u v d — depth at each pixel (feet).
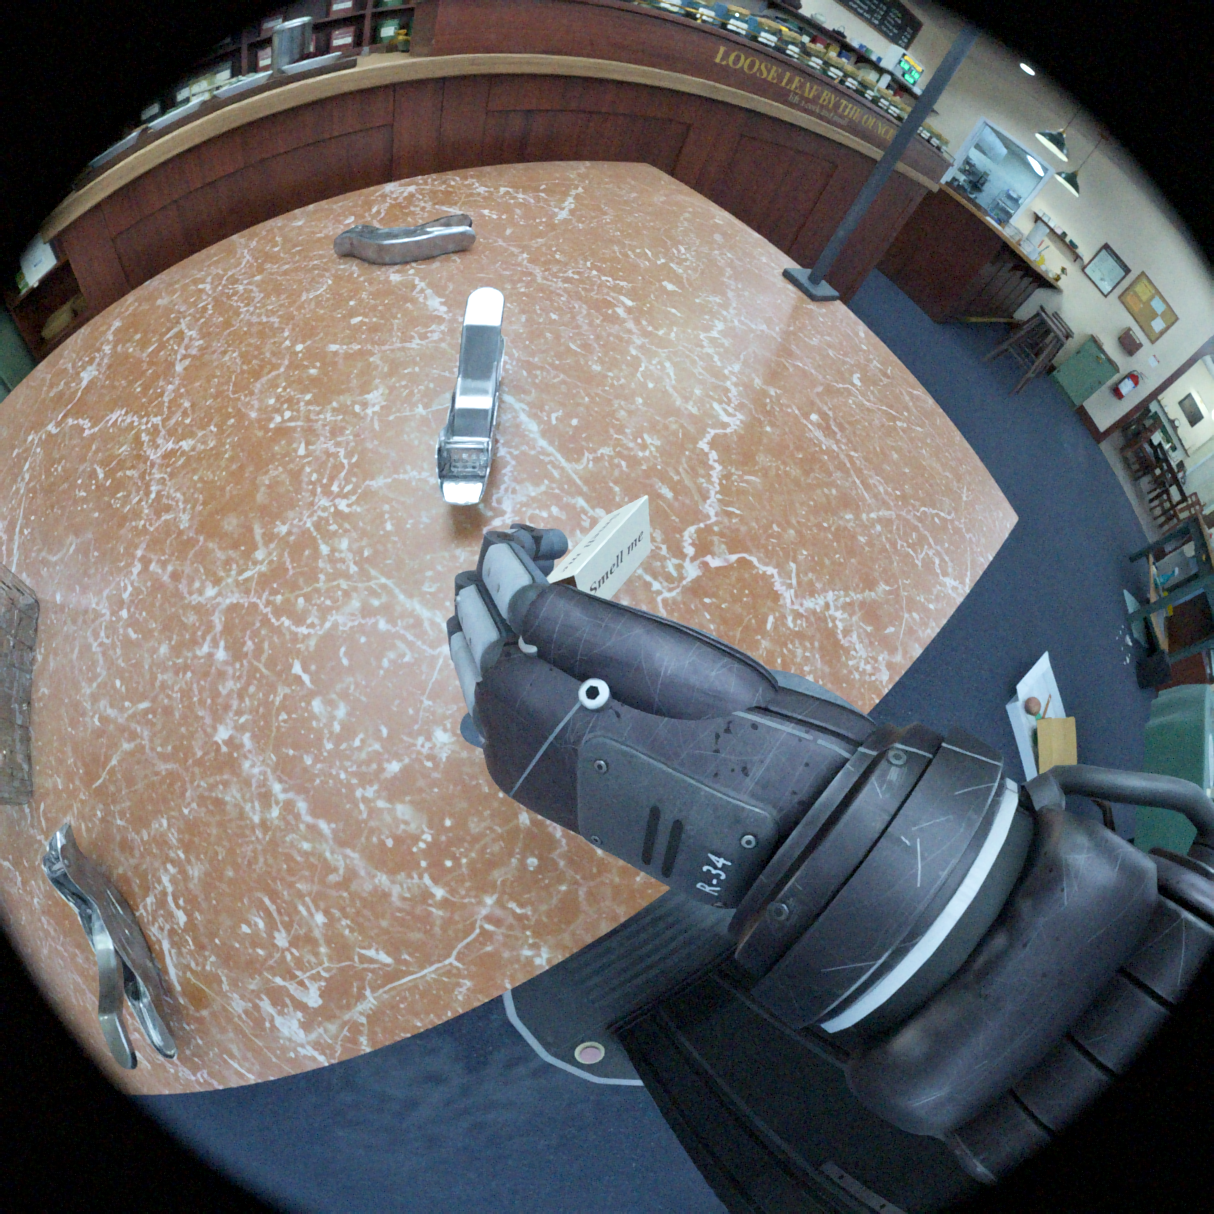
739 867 0.245
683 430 1.067
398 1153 1.519
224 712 0.631
